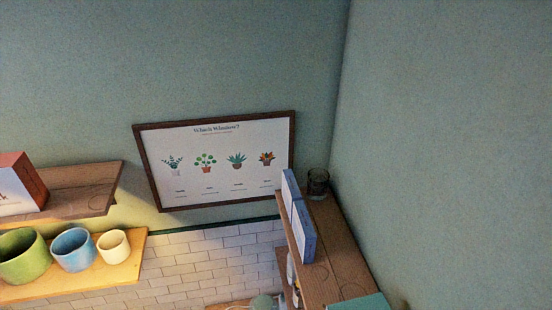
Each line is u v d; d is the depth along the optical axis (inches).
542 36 14.53
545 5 14.30
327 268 36.46
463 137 19.88
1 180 30.45
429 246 24.64
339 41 36.68
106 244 44.51
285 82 38.64
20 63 32.30
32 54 31.99
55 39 31.52
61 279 41.62
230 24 33.51
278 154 44.89
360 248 38.79
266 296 56.62
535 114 15.18
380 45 28.86
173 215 48.79
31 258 40.07
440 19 20.81
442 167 22.16
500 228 17.85
